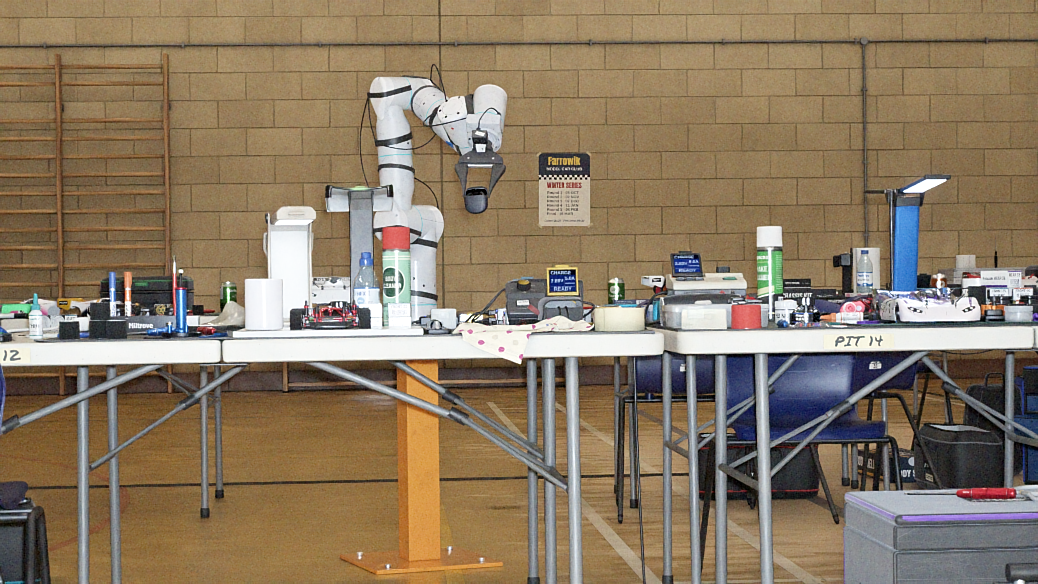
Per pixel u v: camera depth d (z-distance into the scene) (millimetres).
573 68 16458
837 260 8676
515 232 16426
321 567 6053
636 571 5871
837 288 16615
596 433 11210
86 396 4446
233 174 16265
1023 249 16725
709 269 16540
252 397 15337
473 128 5626
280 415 13165
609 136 16480
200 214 16246
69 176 16062
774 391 5321
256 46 16277
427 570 5937
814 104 16600
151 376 16199
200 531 6986
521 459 4379
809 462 7726
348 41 16329
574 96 16459
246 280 4185
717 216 16543
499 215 16417
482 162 5583
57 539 6819
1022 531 2985
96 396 15791
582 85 16464
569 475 4215
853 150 16627
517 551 6351
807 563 5993
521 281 4754
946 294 4539
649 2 16502
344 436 11265
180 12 16234
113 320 4184
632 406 7532
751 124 16565
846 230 16619
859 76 16626
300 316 4202
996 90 16708
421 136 16371
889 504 3109
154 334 4377
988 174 16704
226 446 10679
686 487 8236
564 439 10829
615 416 8007
